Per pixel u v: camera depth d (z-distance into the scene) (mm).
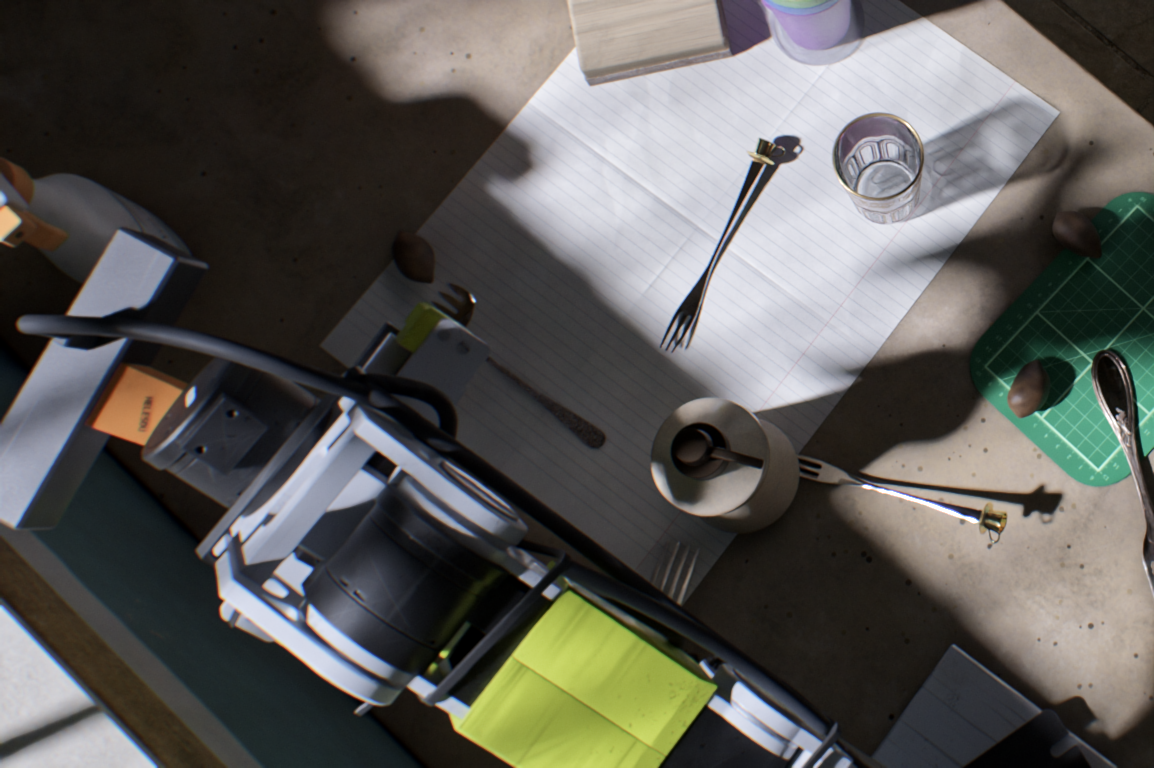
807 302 1105
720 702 671
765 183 1126
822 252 1114
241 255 1109
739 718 671
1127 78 2052
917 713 1031
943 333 1102
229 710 866
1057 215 1103
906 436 1084
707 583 1058
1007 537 1068
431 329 782
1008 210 1124
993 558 1065
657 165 1128
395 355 792
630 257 1111
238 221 1115
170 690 828
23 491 665
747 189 1115
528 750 636
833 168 1035
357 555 609
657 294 1105
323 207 1118
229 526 629
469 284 1105
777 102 1141
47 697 749
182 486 1069
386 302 1101
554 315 1101
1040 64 1152
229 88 1139
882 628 1053
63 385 672
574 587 642
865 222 1120
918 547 1066
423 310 781
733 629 1051
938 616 1055
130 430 681
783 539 1066
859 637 1051
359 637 599
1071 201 1127
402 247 1085
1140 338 1100
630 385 1089
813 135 1135
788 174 1128
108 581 888
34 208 960
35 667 752
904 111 1141
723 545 1064
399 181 1124
